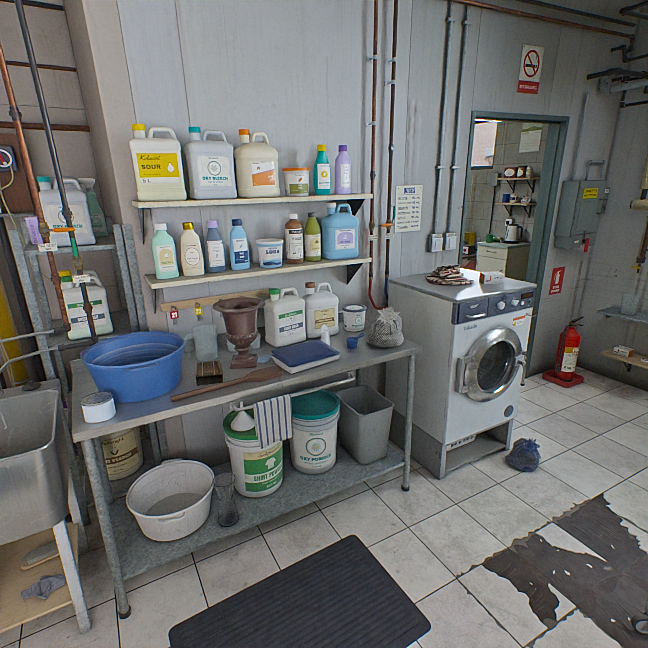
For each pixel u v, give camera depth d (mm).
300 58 2059
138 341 1889
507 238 5138
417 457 2647
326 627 1693
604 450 2753
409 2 2249
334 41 2115
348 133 2286
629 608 1774
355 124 2291
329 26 2084
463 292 2245
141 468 2468
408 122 2446
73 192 1866
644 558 1999
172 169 1743
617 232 3467
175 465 2134
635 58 3000
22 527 1456
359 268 2565
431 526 2175
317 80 2127
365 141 2348
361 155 2360
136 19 1716
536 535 2123
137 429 2418
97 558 2037
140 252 1955
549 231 3318
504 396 2544
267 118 2061
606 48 3056
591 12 2890
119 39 1707
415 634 1668
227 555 2031
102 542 2125
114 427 1503
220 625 1713
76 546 1891
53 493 1479
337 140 2267
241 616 1742
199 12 1811
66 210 1728
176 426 2279
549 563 1973
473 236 5779
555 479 2497
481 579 1891
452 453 2658
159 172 1730
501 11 2486
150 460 2536
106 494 2084
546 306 3590
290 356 1903
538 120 2967
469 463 2643
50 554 1821
